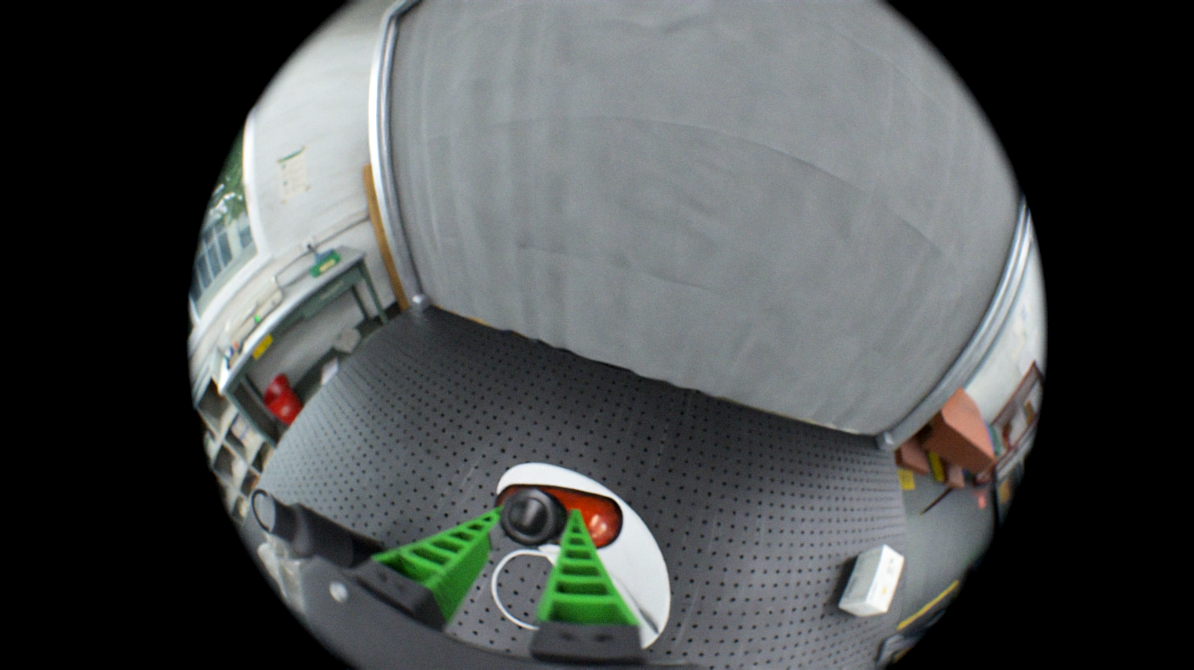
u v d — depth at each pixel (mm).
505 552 259
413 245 535
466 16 149
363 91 547
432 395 438
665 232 352
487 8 142
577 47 205
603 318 492
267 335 386
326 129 476
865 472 358
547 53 213
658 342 480
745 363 452
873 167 176
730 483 374
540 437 415
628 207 350
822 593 184
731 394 512
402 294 1545
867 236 237
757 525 311
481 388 474
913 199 165
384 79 213
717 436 447
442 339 561
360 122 695
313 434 271
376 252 1328
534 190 371
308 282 650
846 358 359
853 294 295
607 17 161
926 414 286
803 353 390
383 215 446
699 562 272
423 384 453
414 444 351
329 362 988
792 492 352
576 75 237
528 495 105
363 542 153
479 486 331
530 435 415
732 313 401
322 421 303
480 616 170
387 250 1293
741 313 393
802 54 127
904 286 240
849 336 337
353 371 428
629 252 395
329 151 597
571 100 265
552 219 394
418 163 378
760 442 438
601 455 404
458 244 497
